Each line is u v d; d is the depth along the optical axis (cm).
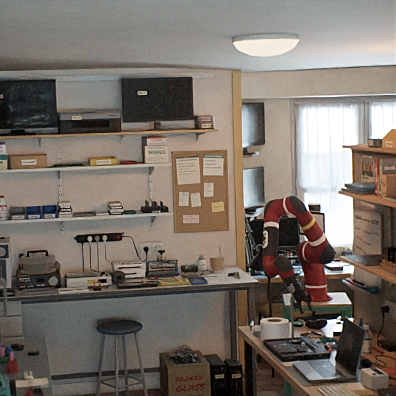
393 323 497.9
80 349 691.6
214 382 655.1
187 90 664.5
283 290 794.9
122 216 663.8
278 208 559.6
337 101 787.2
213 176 697.6
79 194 682.0
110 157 680.0
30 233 678.0
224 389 657.0
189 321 704.7
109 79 676.8
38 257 647.3
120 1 270.7
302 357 466.6
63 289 628.5
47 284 636.1
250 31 389.8
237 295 709.4
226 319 709.8
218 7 294.6
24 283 633.5
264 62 652.6
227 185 699.7
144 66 661.4
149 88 659.1
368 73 756.8
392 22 367.7
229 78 694.8
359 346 431.7
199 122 663.2
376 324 522.1
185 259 700.2
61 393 690.6
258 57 590.2
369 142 507.0
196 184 695.8
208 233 701.7
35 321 683.9
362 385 422.9
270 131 781.2
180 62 622.0
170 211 678.2
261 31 391.5
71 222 682.6
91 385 694.1
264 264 549.6
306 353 470.2
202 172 695.9
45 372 430.6
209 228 700.4
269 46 409.5
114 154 684.1
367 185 479.2
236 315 710.9
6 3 267.1
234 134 697.5
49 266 646.6
